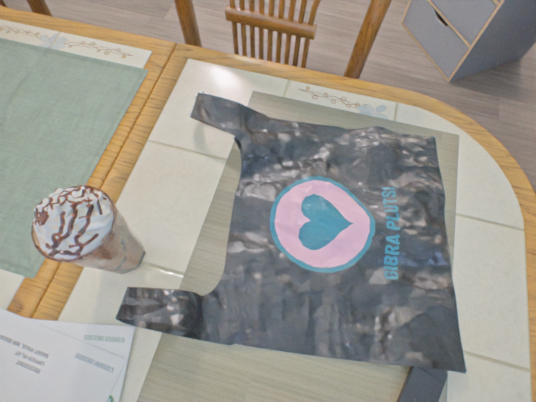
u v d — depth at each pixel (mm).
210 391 415
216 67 632
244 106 542
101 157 550
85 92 604
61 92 604
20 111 586
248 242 481
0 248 486
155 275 473
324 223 488
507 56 1609
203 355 431
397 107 599
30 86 609
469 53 1451
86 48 649
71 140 562
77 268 476
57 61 634
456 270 479
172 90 611
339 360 430
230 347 435
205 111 530
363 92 610
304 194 507
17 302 456
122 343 432
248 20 714
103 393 408
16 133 567
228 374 422
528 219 512
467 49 1446
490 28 1347
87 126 574
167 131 572
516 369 428
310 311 448
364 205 512
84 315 450
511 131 1500
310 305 451
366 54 696
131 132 571
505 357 434
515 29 1426
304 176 523
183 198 521
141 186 529
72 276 471
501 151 561
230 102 532
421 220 492
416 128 578
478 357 435
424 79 1620
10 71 623
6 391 408
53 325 440
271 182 521
